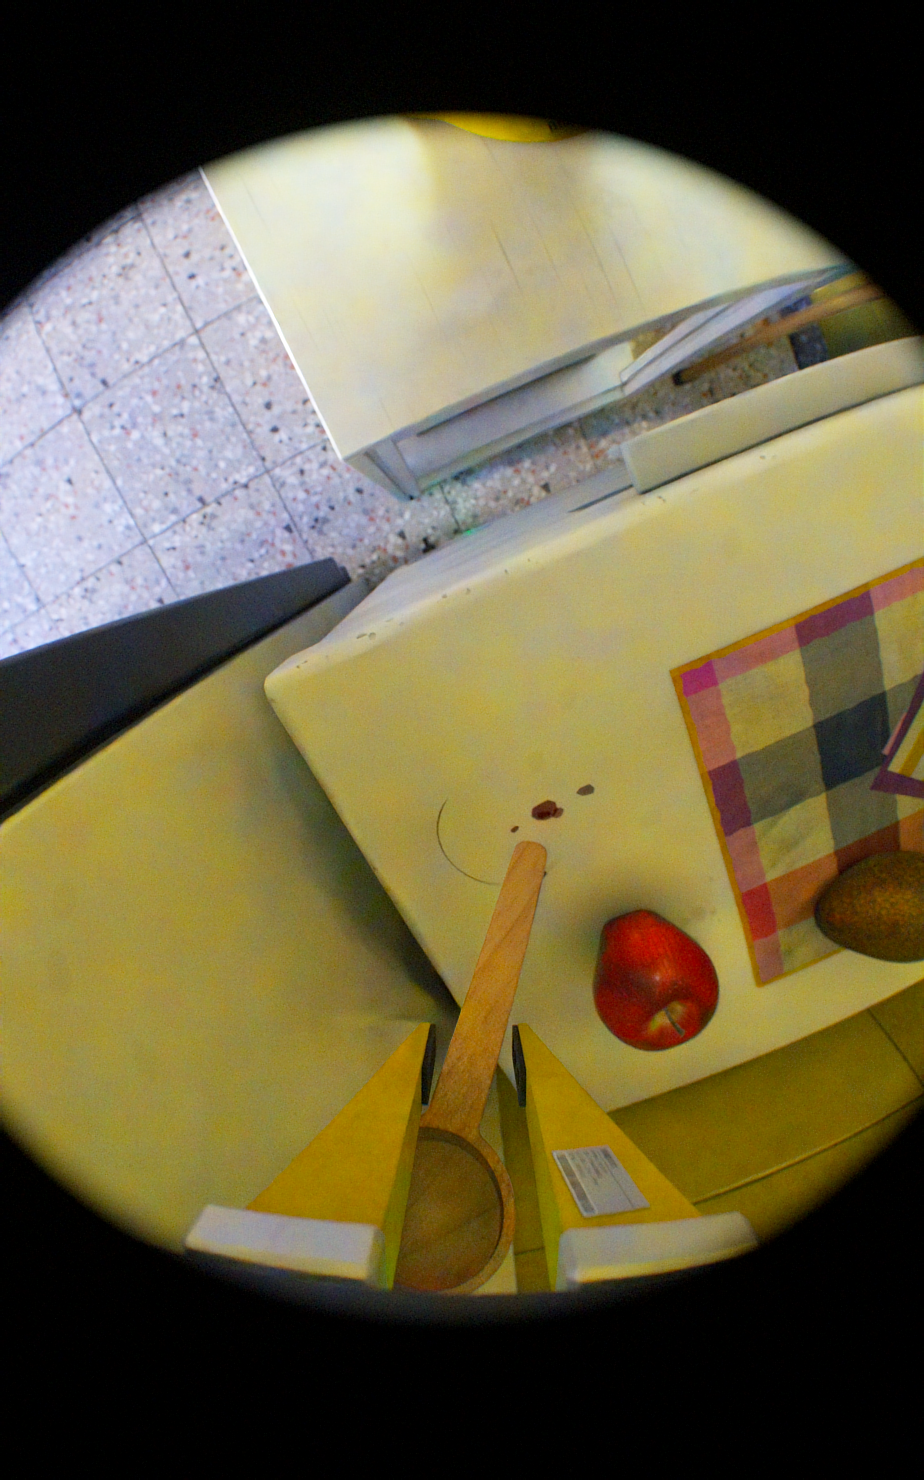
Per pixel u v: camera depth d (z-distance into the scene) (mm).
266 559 1076
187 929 237
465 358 344
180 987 217
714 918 361
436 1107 150
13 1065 135
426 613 284
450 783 318
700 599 283
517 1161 489
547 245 319
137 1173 154
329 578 795
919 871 295
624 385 860
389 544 1073
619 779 320
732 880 348
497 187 304
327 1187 89
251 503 1037
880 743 316
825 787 326
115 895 206
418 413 356
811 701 304
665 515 267
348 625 394
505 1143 511
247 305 908
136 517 1036
